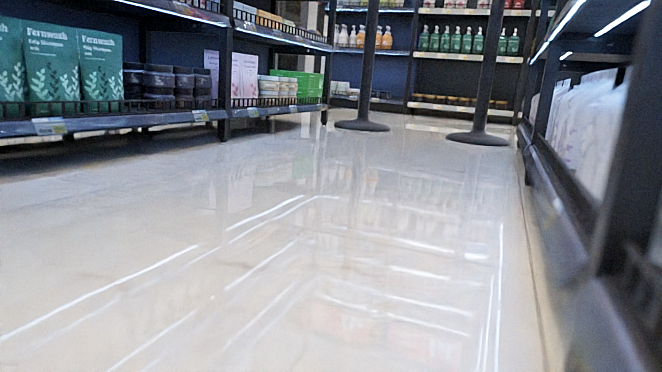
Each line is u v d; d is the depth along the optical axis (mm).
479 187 1216
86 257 589
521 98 3959
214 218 784
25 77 1022
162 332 437
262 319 474
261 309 494
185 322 457
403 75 4277
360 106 2478
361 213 886
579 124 856
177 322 456
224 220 778
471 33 4006
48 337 416
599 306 316
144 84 1343
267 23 1793
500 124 3740
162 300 496
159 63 1783
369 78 2439
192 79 1445
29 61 978
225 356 408
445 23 4067
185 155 1324
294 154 1494
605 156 570
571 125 871
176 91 1427
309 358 415
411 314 510
